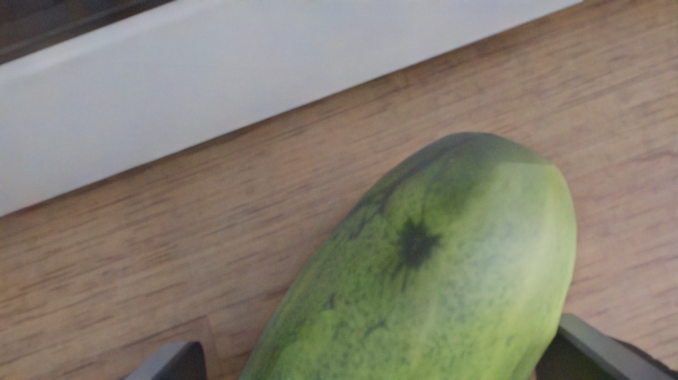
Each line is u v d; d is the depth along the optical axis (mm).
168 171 131
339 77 108
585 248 114
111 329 121
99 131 94
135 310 122
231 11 75
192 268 123
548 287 76
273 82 100
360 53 101
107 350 120
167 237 126
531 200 75
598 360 69
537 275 74
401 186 82
